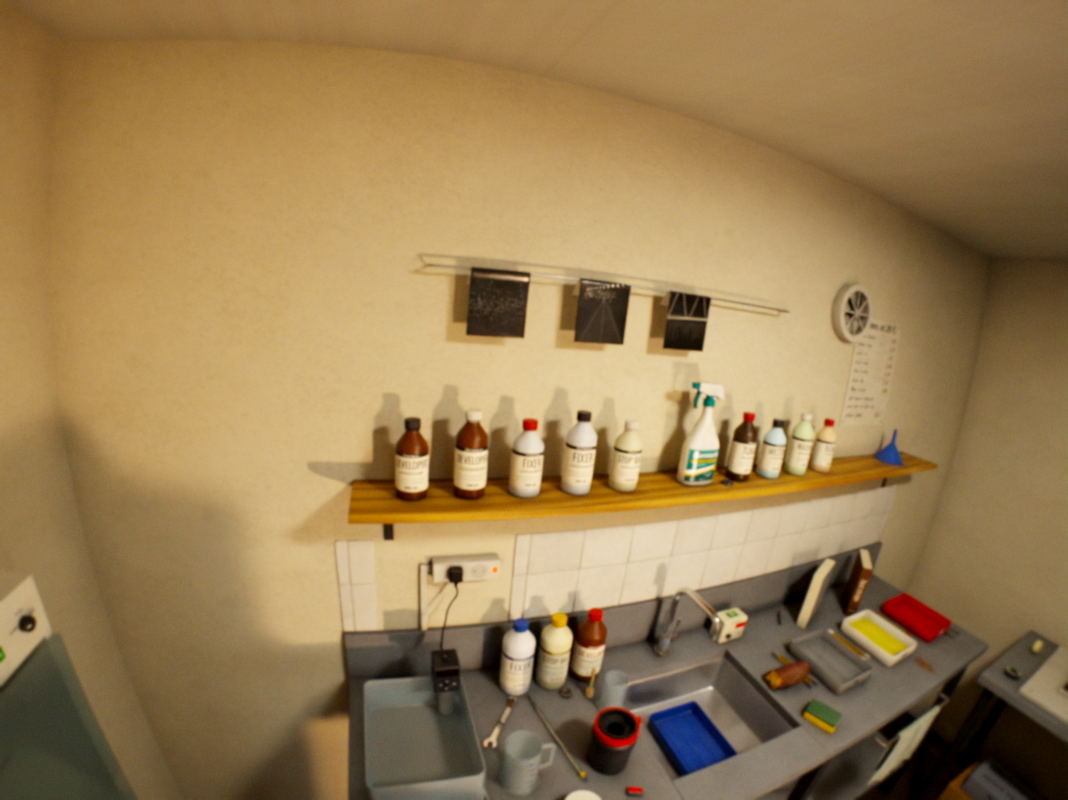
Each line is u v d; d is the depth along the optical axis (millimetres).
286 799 1160
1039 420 1440
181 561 917
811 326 1306
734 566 1436
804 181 1183
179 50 679
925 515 1862
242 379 883
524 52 809
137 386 812
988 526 1632
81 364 760
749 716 1180
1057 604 1285
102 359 774
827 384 1386
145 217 744
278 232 840
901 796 1380
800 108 852
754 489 1144
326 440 967
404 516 870
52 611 680
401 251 924
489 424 1070
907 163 971
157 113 699
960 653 1185
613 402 1152
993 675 1161
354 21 690
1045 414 1416
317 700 1106
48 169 642
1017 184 859
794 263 1233
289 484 962
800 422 1266
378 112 839
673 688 1297
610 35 713
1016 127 629
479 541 1132
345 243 887
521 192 967
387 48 799
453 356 1009
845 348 1380
